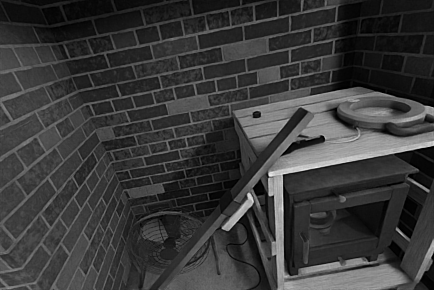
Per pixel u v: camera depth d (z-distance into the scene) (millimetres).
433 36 759
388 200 806
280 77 1171
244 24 1044
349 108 791
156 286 835
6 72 721
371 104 834
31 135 773
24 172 716
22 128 741
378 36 979
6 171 655
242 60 1118
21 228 668
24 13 852
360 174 778
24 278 667
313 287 973
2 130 667
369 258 1014
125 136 1265
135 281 1250
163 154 1337
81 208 972
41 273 708
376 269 992
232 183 1476
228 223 667
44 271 720
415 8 801
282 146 569
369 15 1006
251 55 1110
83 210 984
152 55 1078
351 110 773
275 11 1028
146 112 1208
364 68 1096
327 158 602
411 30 830
